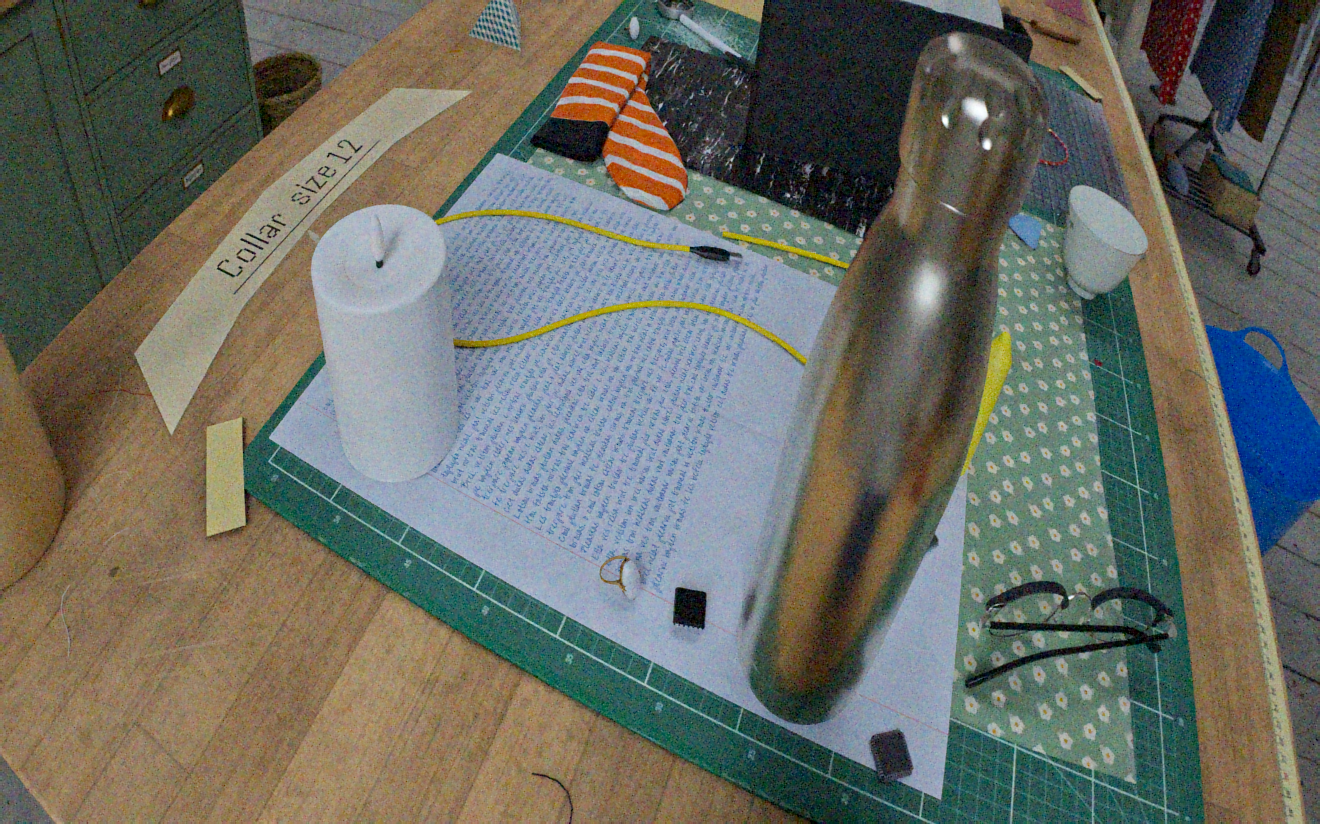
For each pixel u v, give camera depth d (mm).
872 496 254
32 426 368
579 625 384
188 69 1590
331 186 609
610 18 839
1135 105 2518
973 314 222
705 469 451
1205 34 2433
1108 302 590
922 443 240
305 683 354
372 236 380
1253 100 2134
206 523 405
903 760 342
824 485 267
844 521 266
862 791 336
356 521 412
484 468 441
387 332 372
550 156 649
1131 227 572
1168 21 2302
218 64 1675
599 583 400
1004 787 335
